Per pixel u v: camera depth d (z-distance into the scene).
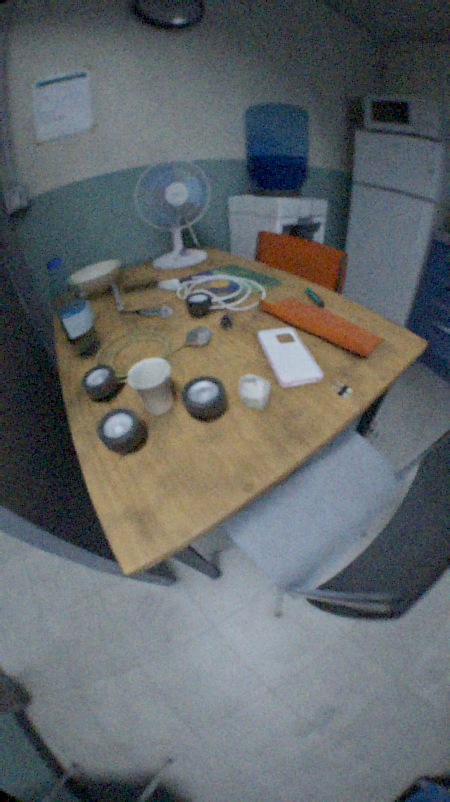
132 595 0.730
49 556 0.794
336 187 1.257
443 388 1.384
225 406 0.380
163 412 0.376
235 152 0.832
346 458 0.607
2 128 0.255
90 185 0.630
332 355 0.454
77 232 0.718
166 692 0.463
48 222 0.622
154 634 0.629
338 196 1.316
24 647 0.465
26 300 0.727
